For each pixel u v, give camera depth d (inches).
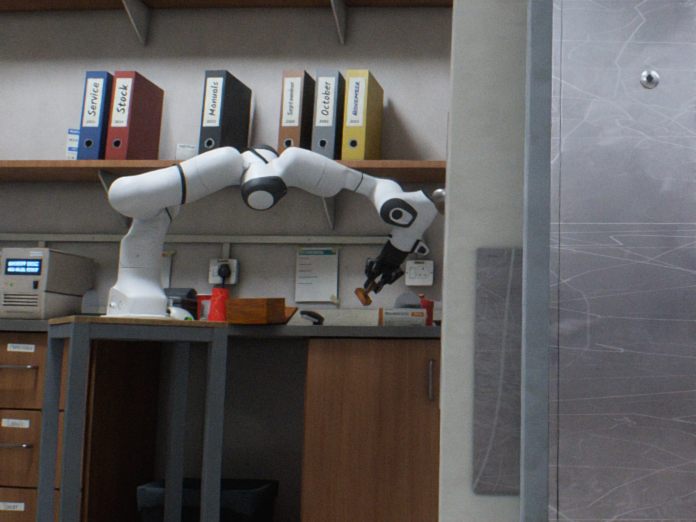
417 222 111.34
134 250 97.88
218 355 96.53
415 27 137.89
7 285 115.26
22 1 132.36
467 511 17.40
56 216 130.99
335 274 130.50
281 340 128.92
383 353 110.43
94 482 108.48
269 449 126.13
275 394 127.53
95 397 109.44
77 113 133.89
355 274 130.95
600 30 12.18
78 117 133.78
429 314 124.67
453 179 18.52
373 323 129.13
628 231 11.71
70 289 121.45
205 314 119.51
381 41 137.33
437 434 108.92
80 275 124.10
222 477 125.20
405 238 111.63
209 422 94.88
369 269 112.20
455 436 17.63
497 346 17.95
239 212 132.01
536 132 14.87
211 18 137.20
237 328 109.61
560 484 11.12
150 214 99.60
